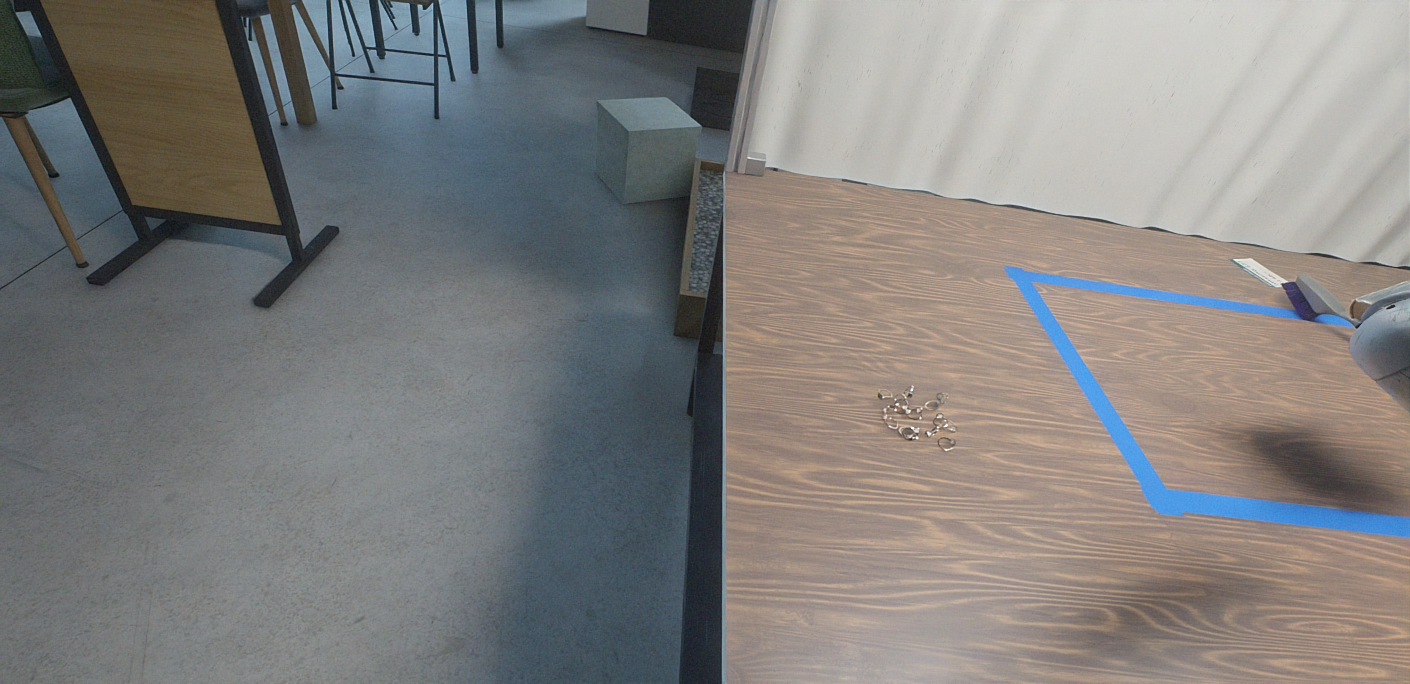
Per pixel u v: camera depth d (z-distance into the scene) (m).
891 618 0.630
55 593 1.196
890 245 1.212
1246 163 1.372
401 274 2.085
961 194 1.422
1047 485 0.798
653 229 2.534
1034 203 1.443
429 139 2.848
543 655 1.247
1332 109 1.288
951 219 1.339
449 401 1.705
